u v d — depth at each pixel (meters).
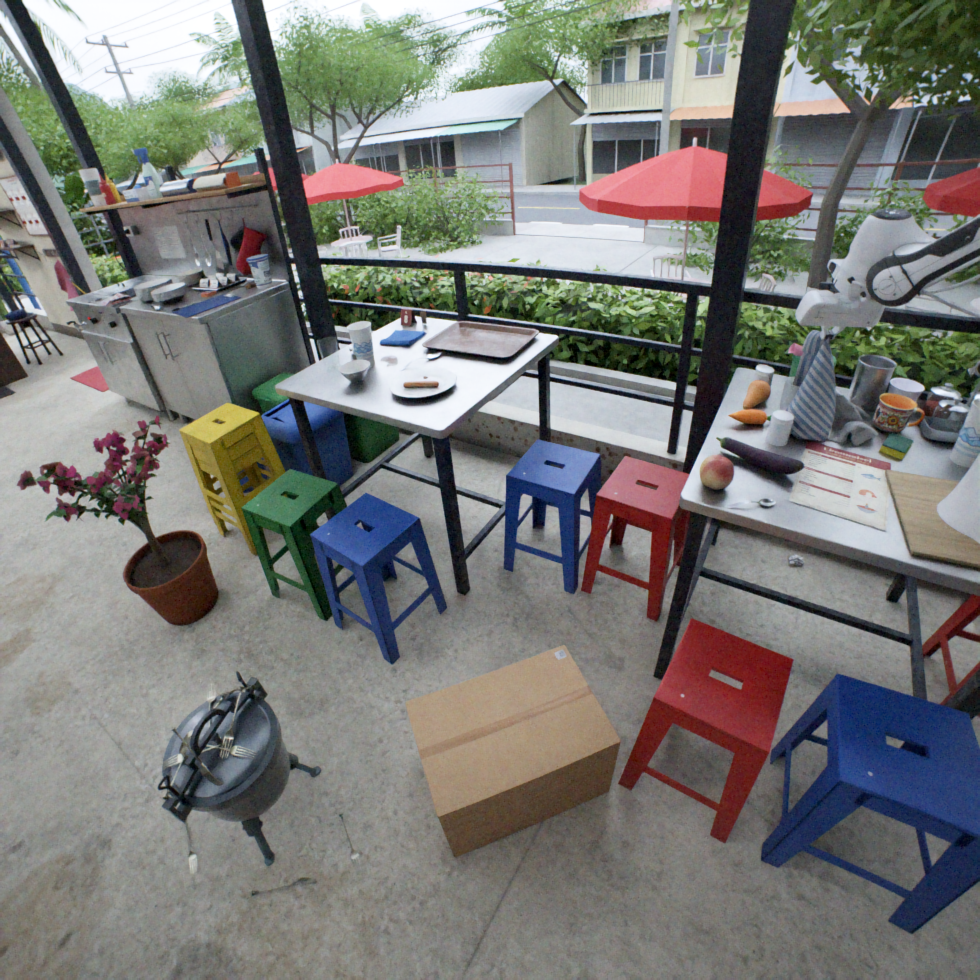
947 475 1.118
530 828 1.258
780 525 1.040
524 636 1.770
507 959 1.034
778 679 1.065
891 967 0.975
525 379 3.419
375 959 1.050
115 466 1.674
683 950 1.019
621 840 1.212
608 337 2.083
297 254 2.567
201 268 3.090
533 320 3.468
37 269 5.234
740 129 1.304
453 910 1.118
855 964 0.981
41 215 4.116
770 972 0.980
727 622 1.726
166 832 1.291
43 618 1.981
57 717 1.599
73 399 3.999
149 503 2.619
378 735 1.507
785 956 0.997
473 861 1.203
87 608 2.013
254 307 2.636
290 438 2.218
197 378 2.774
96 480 1.456
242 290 2.737
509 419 2.565
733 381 1.583
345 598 1.977
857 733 0.946
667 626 1.433
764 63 1.198
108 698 1.651
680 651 1.156
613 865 1.167
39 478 1.464
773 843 1.096
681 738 1.414
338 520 1.657
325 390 1.769
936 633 1.454
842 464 1.187
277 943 1.083
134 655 1.800
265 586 2.058
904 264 0.866
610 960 1.017
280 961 1.056
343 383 1.802
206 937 1.099
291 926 1.108
